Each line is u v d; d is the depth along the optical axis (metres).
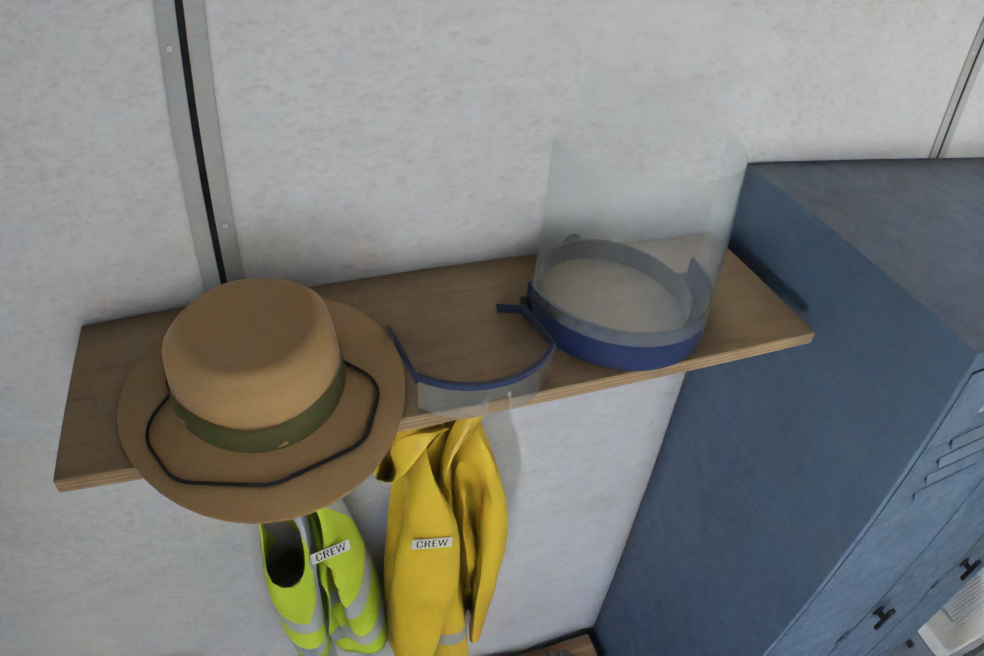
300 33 0.623
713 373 1.086
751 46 0.792
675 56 0.771
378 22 0.642
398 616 1.154
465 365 0.716
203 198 0.695
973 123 1.020
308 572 0.965
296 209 0.746
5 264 0.653
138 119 0.617
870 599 1.093
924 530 0.935
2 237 0.633
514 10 0.677
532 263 0.876
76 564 0.991
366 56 0.661
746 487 1.038
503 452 1.147
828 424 0.837
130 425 0.611
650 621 1.441
